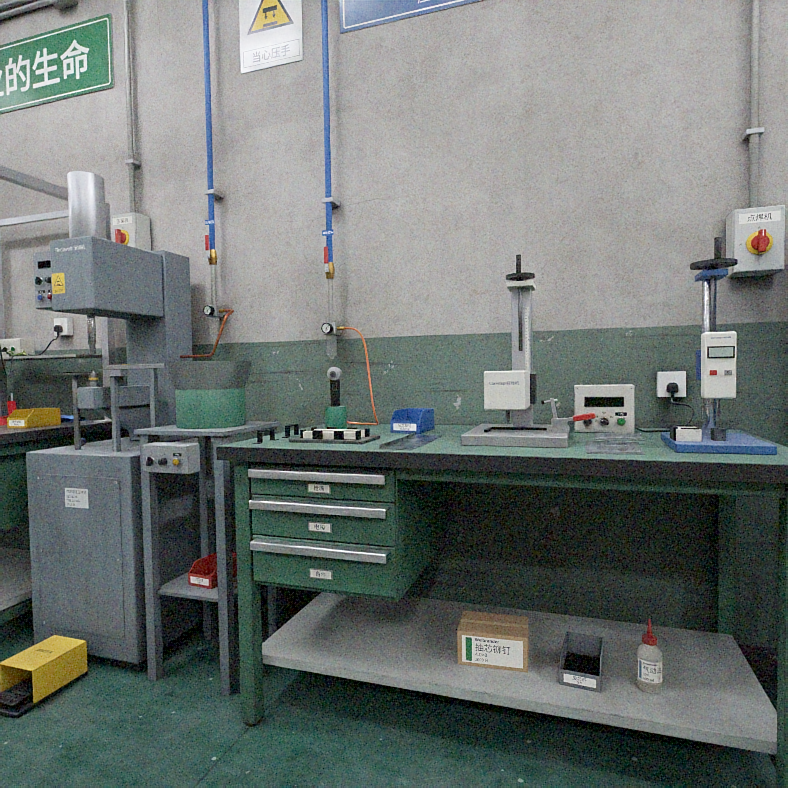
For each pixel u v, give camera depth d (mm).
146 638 1969
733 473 1169
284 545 1535
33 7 2699
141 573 1948
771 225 1680
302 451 1500
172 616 2095
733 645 1678
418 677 1531
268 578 1595
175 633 2111
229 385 1891
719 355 1344
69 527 2001
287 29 2283
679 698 1414
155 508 1893
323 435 1640
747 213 1699
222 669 1803
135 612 1923
